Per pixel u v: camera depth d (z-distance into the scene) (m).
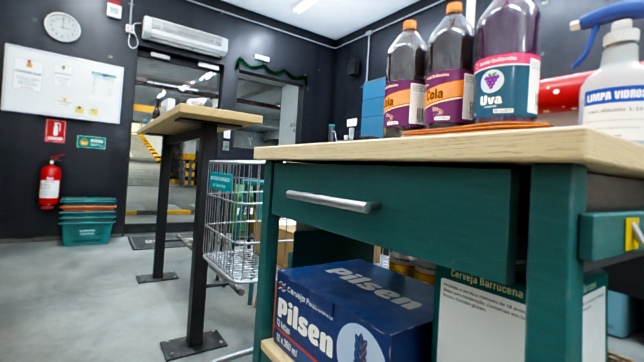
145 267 2.520
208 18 3.967
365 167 0.414
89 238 3.078
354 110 4.591
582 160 0.217
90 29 3.313
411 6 3.857
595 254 0.232
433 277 0.673
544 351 0.243
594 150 0.222
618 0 2.333
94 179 3.347
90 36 3.313
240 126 1.527
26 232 3.066
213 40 3.827
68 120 3.222
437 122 0.665
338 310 0.476
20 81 3.018
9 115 2.991
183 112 1.254
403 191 0.362
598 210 0.349
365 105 3.744
